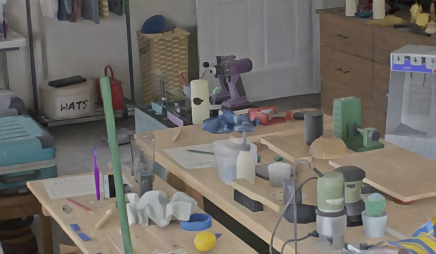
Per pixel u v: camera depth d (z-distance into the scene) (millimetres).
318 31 8314
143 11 7842
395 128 5663
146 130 4544
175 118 4367
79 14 7112
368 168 3390
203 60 7912
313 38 8306
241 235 4424
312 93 8401
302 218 2953
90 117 7841
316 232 2916
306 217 2956
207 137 3969
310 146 3693
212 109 4482
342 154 3641
